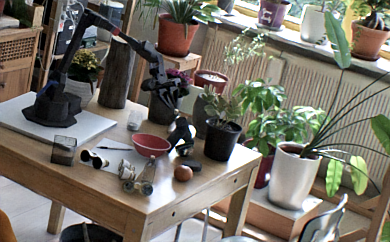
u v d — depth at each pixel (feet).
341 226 15.890
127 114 12.044
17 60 16.011
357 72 17.320
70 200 9.787
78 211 9.733
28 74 16.440
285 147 15.237
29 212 14.227
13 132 10.680
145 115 12.137
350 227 15.919
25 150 10.217
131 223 9.321
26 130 10.668
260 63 18.071
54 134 10.707
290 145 15.314
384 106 16.683
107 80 12.087
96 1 20.741
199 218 15.119
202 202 10.383
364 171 14.687
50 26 16.559
